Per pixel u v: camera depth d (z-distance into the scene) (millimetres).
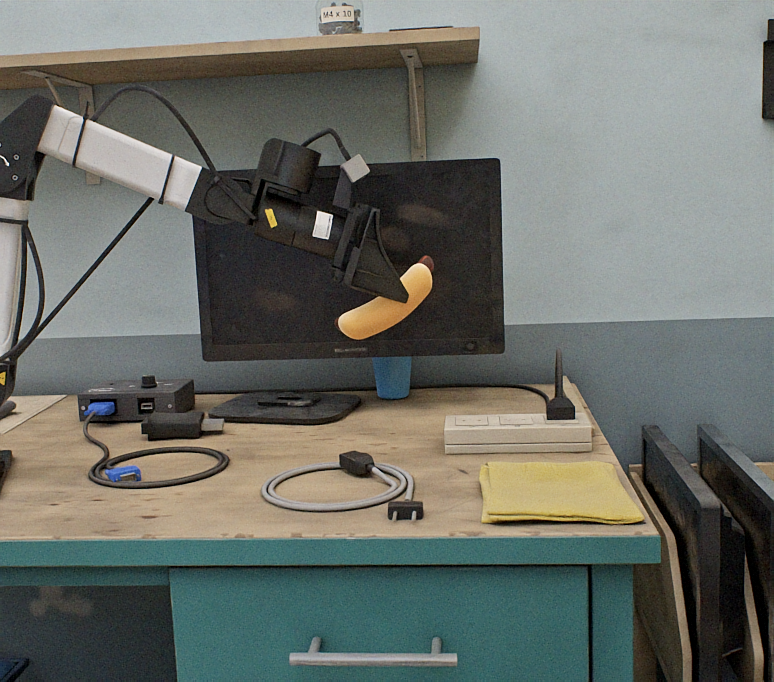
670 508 1339
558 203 1530
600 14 1479
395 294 1164
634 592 1556
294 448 1234
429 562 908
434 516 953
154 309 1621
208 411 1426
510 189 1534
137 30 1551
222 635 954
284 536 919
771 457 1560
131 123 1575
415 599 929
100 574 971
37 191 1608
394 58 1414
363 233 1133
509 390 1530
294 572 937
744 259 1516
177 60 1339
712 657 1177
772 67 1466
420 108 1523
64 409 1533
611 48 1486
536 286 1554
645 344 1551
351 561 915
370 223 1146
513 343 1572
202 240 1387
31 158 1071
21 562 948
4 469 1156
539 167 1524
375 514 967
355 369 1604
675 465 1307
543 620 920
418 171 1342
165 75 1492
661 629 1330
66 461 1219
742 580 1204
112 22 1553
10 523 988
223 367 1625
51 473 1167
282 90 1544
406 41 1280
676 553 1264
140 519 983
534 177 1527
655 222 1520
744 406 1552
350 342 1389
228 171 1367
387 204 1355
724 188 1502
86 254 1617
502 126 1519
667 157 1503
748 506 1262
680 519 1276
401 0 1504
